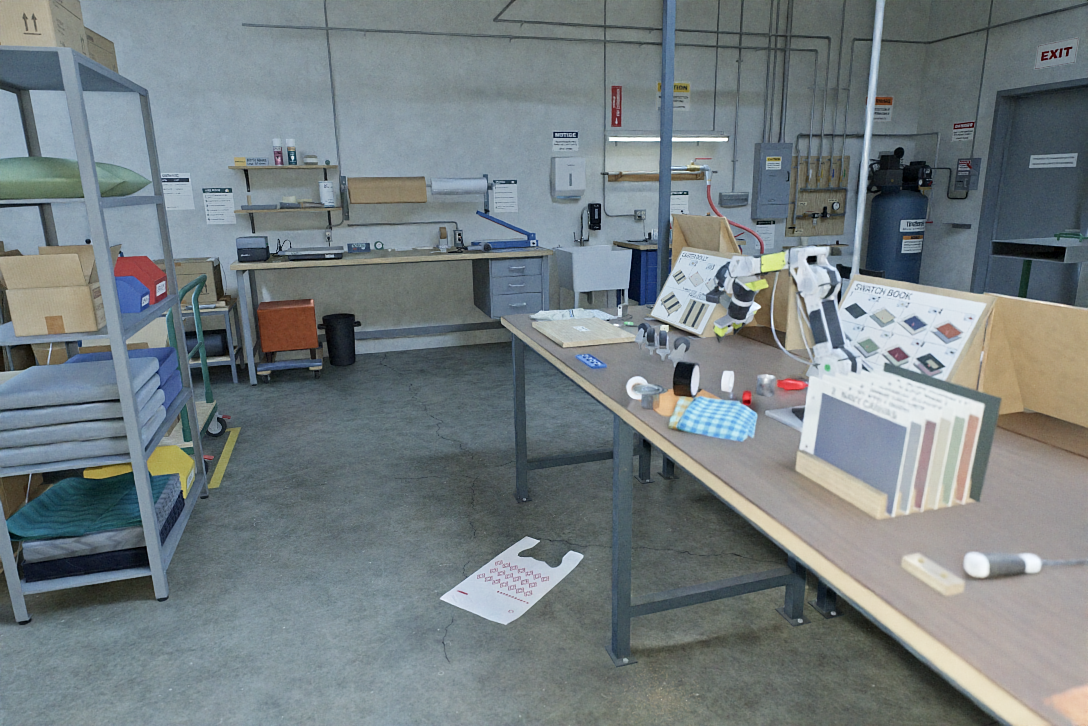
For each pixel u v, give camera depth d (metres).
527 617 2.321
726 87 6.498
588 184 6.323
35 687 2.032
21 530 2.346
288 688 2.010
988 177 6.482
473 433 4.061
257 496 3.275
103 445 2.321
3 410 2.233
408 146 5.787
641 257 6.007
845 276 4.652
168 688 2.019
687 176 6.579
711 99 6.482
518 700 1.947
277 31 5.311
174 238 5.434
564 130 6.142
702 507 3.085
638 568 2.605
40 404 2.237
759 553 2.695
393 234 5.918
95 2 4.937
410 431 4.112
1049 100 6.037
